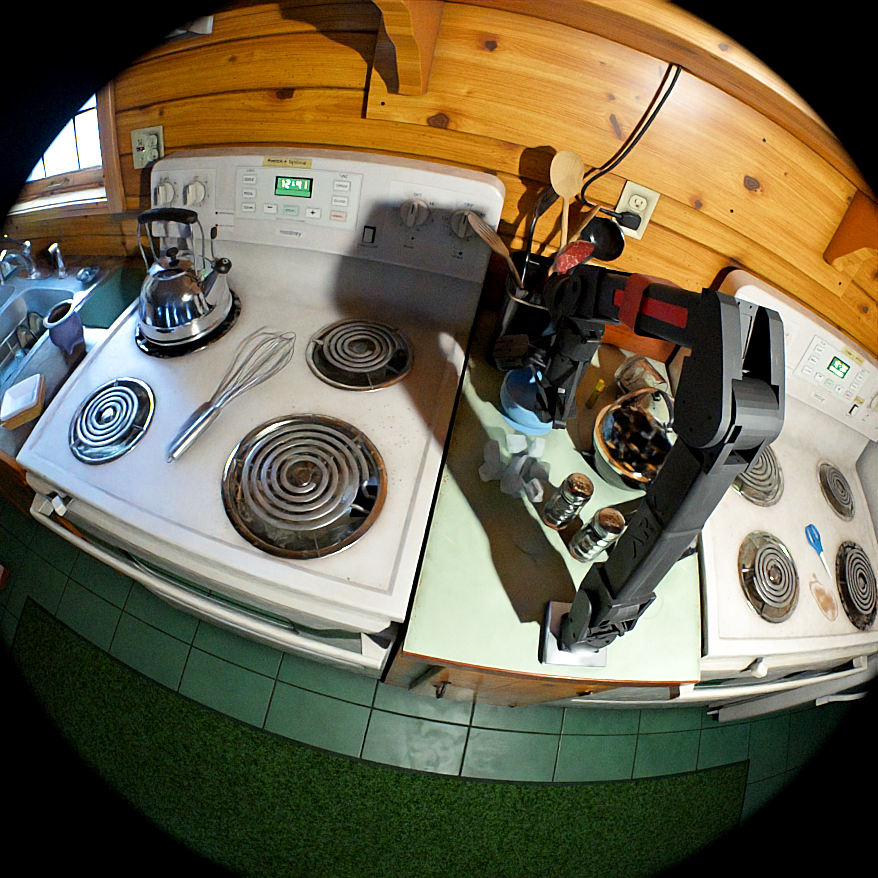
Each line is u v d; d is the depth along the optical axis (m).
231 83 0.573
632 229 0.713
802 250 0.616
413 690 1.029
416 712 1.185
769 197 0.564
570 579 0.592
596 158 0.625
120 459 0.563
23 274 0.840
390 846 0.866
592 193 0.699
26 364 0.660
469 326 0.854
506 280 0.710
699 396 0.283
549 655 0.506
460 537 0.607
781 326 0.270
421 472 0.648
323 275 0.825
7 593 0.982
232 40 0.499
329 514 0.621
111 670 1.000
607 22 0.296
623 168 0.626
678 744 1.163
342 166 0.644
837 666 0.722
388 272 0.810
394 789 1.004
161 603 1.212
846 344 0.665
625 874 0.802
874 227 0.422
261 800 0.887
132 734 0.887
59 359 0.689
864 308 0.655
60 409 0.586
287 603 0.545
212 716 1.026
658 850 0.861
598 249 0.734
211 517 0.547
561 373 0.583
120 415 0.640
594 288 0.451
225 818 0.806
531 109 0.577
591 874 0.816
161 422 0.619
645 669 0.517
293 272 0.826
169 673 1.074
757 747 1.125
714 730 1.194
